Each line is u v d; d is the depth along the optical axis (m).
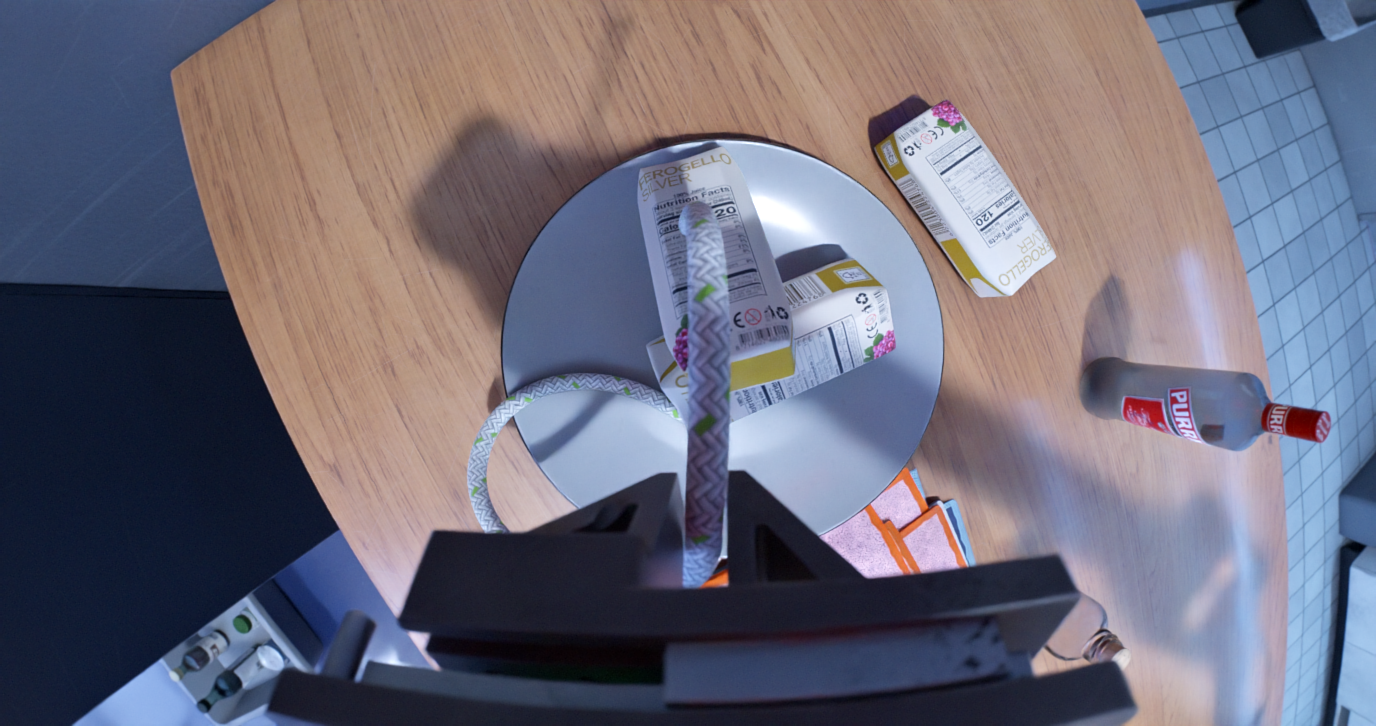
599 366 0.279
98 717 1.045
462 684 0.064
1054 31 0.304
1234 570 0.356
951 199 0.264
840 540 0.293
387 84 0.263
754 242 0.213
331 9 0.254
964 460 0.314
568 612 0.065
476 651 0.070
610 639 0.064
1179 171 0.322
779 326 0.195
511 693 0.063
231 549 0.462
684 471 0.287
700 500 0.111
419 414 0.279
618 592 0.068
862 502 0.282
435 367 0.278
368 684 0.055
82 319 0.366
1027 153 0.307
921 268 0.276
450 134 0.270
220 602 0.413
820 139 0.292
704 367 0.110
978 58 0.299
